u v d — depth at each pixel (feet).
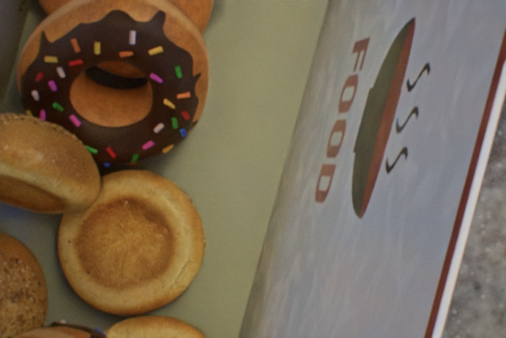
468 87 1.480
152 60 2.204
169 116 2.284
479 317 5.353
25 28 2.461
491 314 5.353
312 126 2.283
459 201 1.404
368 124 1.891
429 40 1.692
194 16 2.346
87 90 2.340
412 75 1.728
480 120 1.408
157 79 2.228
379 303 1.595
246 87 2.456
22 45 2.460
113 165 2.452
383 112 1.825
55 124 2.267
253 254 2.446
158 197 2.324
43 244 2.448
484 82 1.429
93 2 2.195
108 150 2.336
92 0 2.198
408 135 1.669
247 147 2.452
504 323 5.352
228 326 2.442
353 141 1.954
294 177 2.318
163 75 2.222
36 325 2.347
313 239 2.040
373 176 1.785
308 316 1.936
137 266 2.333
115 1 2.185
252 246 2.446
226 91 2.456
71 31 2.199
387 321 1.543
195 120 2.330
